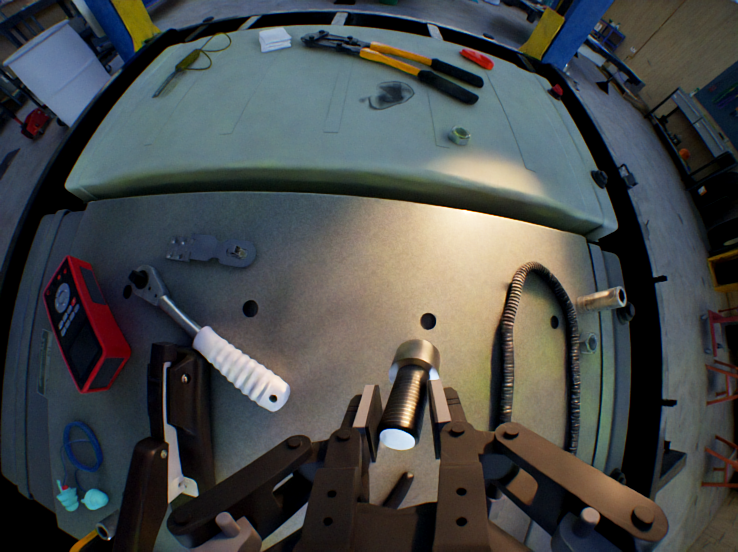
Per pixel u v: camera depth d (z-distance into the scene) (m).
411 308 0.268
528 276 0.295
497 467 0.061
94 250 0.238
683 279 1.187
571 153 0.411
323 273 0.268
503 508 0.207
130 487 0.098
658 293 0.311
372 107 0.357
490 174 0.344
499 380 0.255
